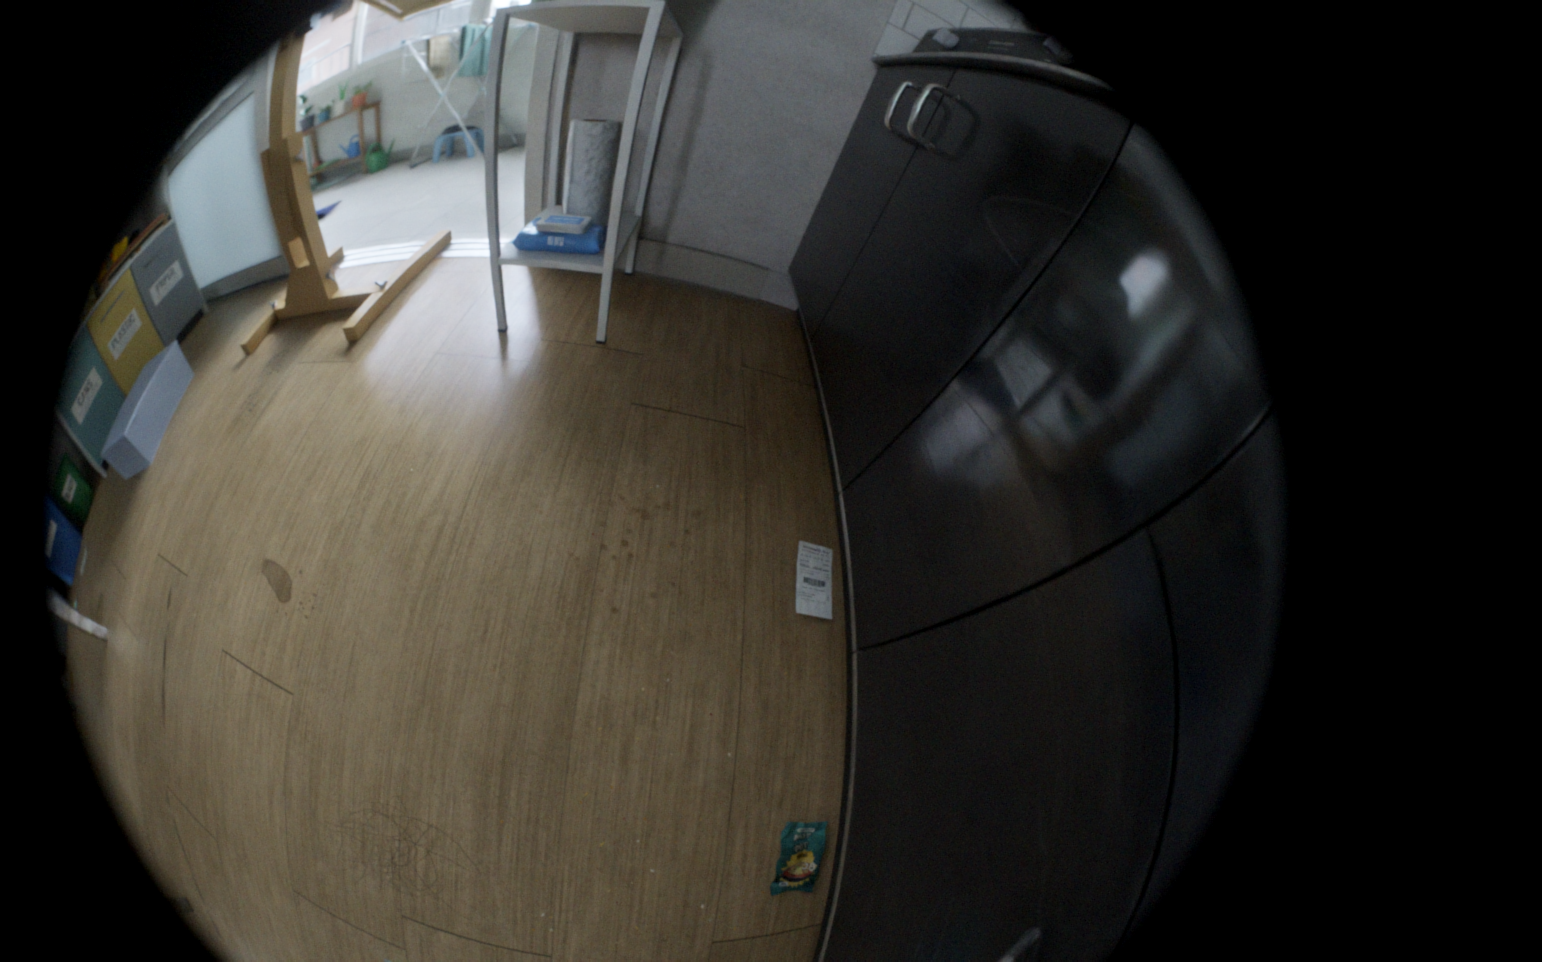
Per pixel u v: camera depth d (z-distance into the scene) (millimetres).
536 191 596
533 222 494
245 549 351
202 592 293
